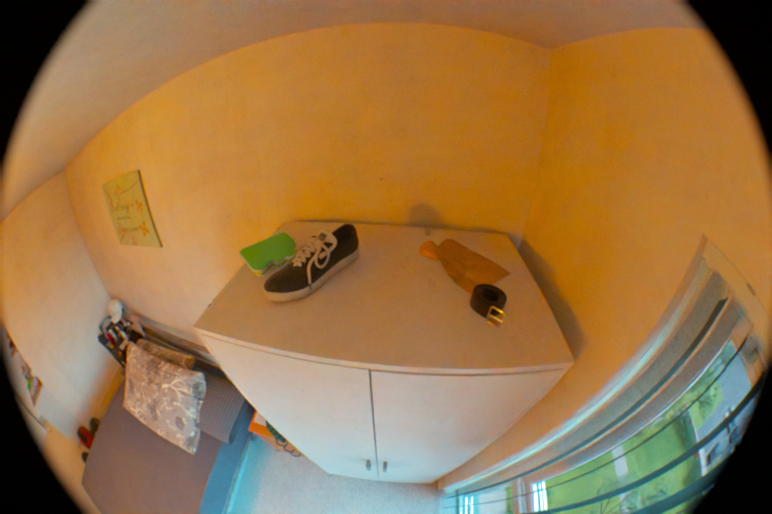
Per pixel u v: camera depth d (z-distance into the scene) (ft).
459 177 2.365
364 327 1.445
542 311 1.534
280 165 2.448
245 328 1.370
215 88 1.924
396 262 2.033
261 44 1.677
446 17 1.346
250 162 2.439
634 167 0.892
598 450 1.170
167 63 1.221
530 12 0.895
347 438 2.120
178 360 4.423
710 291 0.486
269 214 2.792
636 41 0.456
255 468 4.239
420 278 1.858
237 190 2.641
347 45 1.722
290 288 1.555
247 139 2.287
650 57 0.423
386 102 2.030
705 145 0.302
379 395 1.432
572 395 1.331
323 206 2.683
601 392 1.097
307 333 1.384
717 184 0.285
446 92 1.918
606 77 0.900
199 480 2.526
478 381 1.262
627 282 1.004
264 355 1.331
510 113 1.933
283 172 2.491
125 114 1.908
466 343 1.341
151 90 1.733
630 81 0.692
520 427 1.950
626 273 1.019
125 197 2.710
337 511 3.619
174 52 1.073
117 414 2.784
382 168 2.398
